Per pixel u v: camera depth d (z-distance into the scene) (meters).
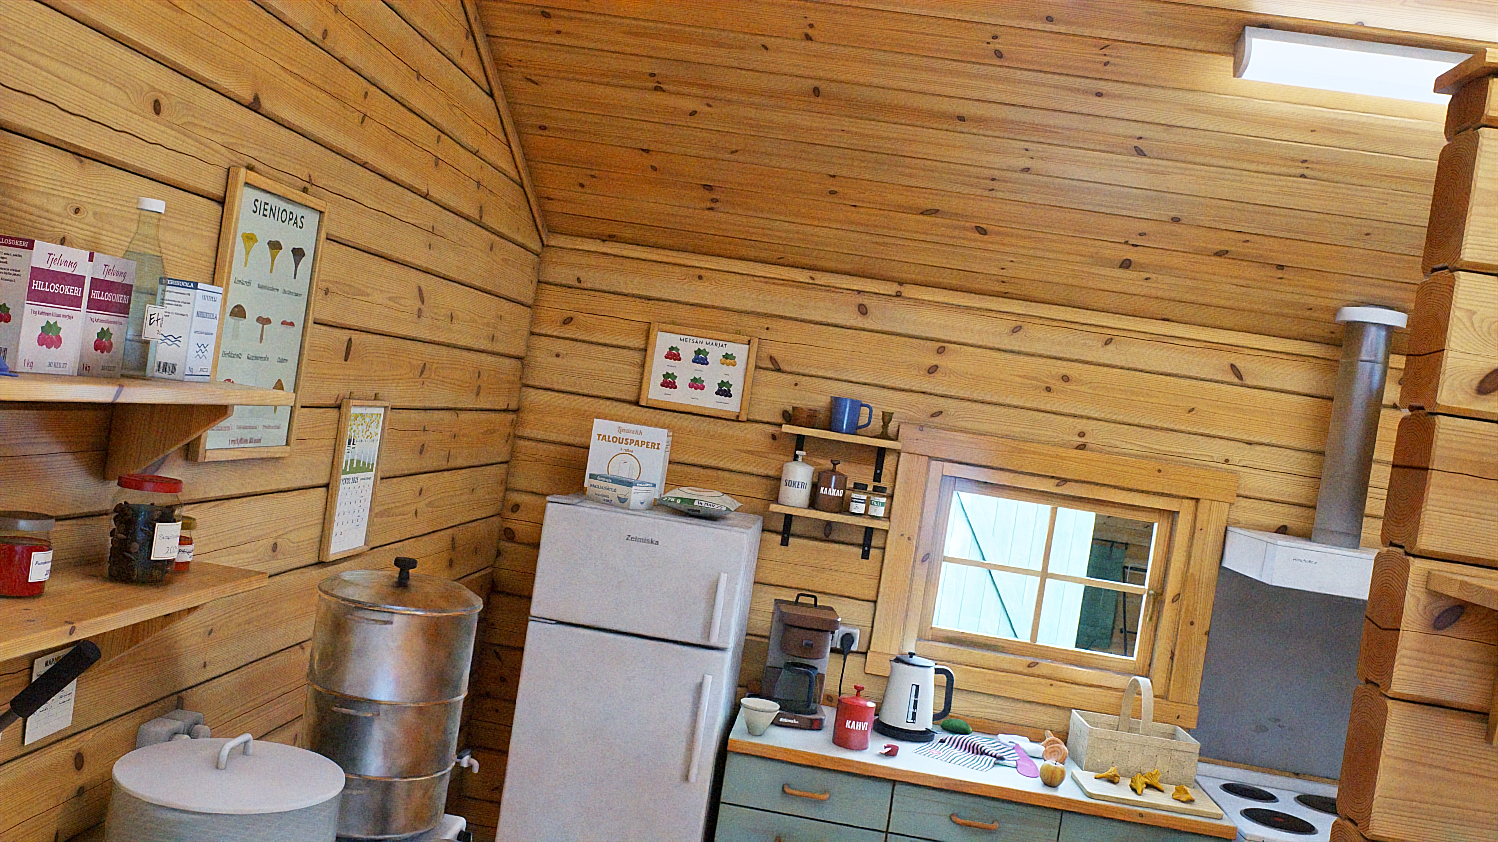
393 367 2.970
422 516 3.339
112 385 1.511
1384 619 1.534
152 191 1.892
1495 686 1.470
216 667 2.325
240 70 2.088
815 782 3.461
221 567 1.990
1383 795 1.487
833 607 4.034
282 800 1.830
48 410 1.728
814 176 3.542
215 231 2.087
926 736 3.748
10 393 1.330
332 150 2.501
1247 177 3.210
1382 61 2.682
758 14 2.963
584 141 3.583
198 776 1.849
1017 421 3.985
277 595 2.535
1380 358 3.646
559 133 3.564
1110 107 3.052
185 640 2.196
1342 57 2.687
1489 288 1.475
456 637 2.236
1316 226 3.351
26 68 1.582
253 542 2.395
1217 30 2.755
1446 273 1.511
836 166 3.479
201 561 2.014
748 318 4.053
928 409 4.008
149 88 1.845
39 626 1.472
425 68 2.882
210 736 2.343
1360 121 2.944
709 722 3.452
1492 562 1.479
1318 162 3.107
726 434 4.060
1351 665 3.900
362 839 2.189
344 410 2.699
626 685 3.470
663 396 4.067
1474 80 1.516
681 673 3.458
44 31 1.604
